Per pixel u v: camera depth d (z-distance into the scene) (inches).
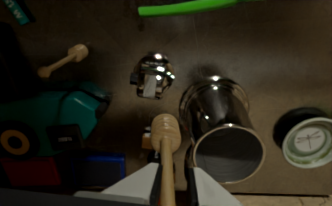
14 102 13.27
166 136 5.89
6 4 11.93
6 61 12.91
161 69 12.17
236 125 9.82
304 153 15.57
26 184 17.20
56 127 13.64
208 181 3.41
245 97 14.07
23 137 13.86
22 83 13.82
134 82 12.54
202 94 13.15
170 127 5.88
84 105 13.29
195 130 11.21
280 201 17.99
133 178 3.26
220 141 14.49
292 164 15.29
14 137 13.85
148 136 15.08
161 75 11.95
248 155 11.88
